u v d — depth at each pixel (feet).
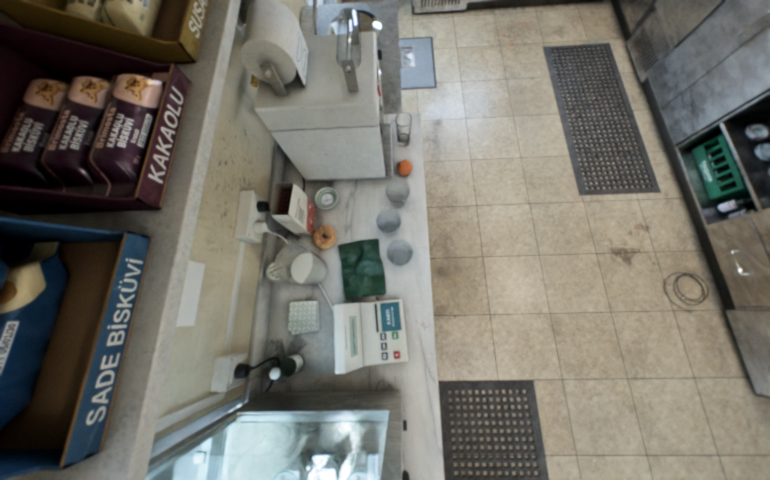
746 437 5.022
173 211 1.020
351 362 2.641
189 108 1.160
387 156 3.566
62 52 1.044
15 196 0.886
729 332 5.541
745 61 5.042
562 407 5.296
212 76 1.207
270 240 3.225
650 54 7.008
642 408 5.229
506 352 5.626
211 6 1.341
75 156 0.941
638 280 5.920
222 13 1.323
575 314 5.778
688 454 4.988
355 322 2.826
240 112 2.783
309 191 3.571
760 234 4.913
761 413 5.118
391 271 3.212
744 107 5.123
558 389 5.388
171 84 1.092
